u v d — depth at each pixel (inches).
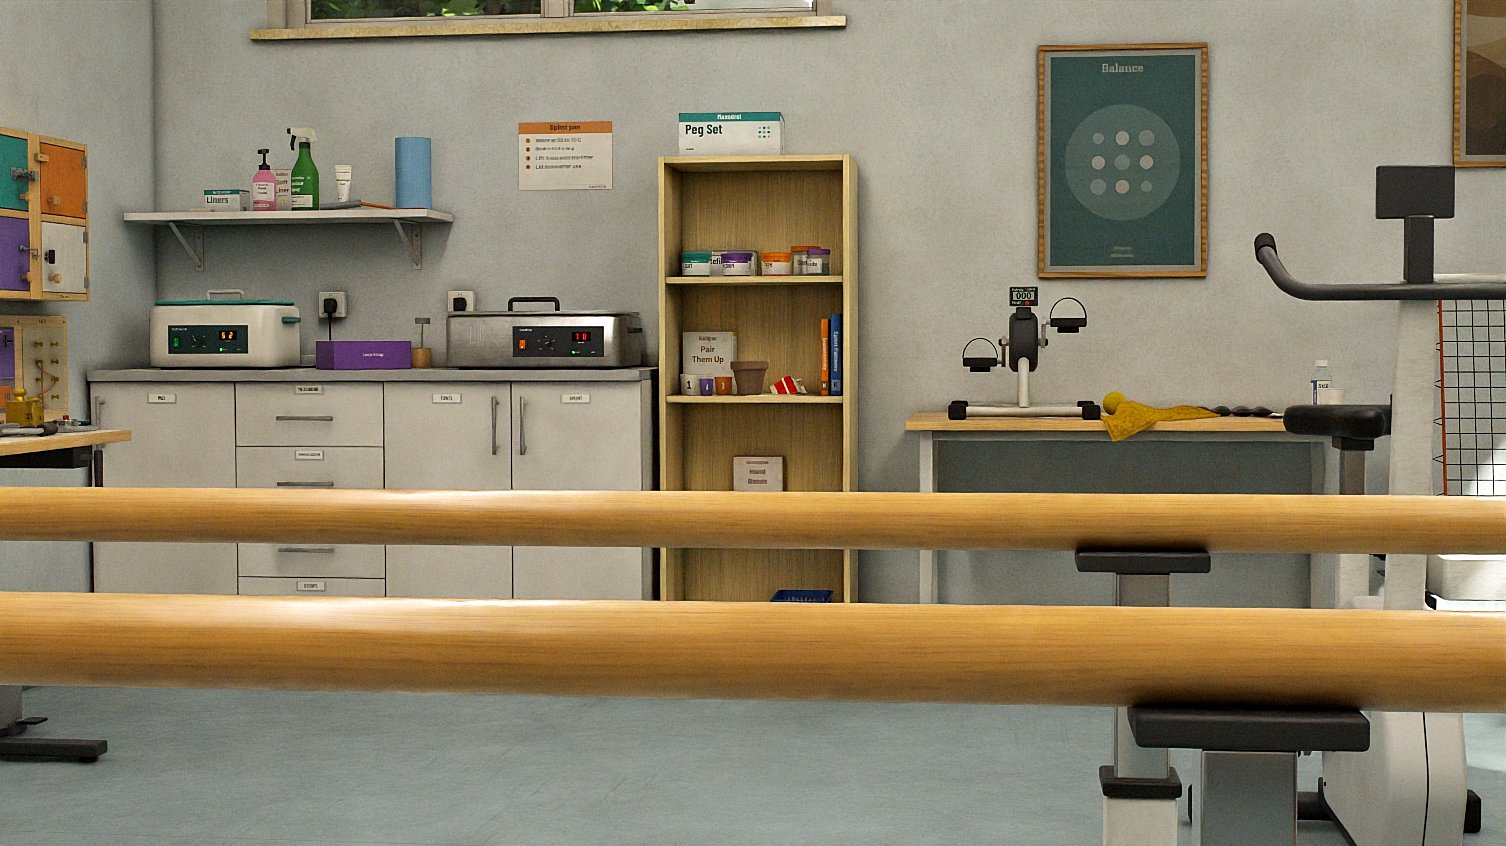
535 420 221.06
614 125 239.01
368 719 195.95
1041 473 234.62
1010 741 184.37
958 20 233.52
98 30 230.39
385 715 198.02
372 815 156.43
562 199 240.17
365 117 242.71
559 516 60.56
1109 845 58.78
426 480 222.87
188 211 245.96
